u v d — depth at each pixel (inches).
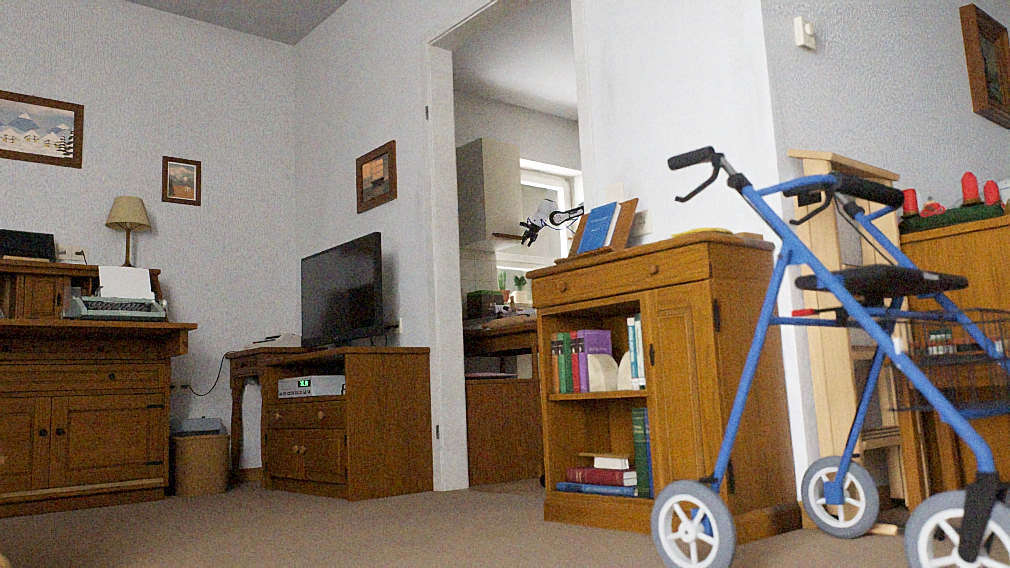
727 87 93.40
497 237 205.38
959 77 129.49
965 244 89.91
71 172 154.03
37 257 141.48
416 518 102.38
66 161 153.02
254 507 122.07
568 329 101.02
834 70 100.34
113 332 128.35
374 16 160.27
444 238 139.35
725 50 93.94
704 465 77.51
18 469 124.85
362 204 157.58
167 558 82.37
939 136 120.04
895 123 110.18
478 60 202.79
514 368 191.01
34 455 126.49
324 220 171.87
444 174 141.46
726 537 58.64
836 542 74.22
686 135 97.63
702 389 78.10
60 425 129.45
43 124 151.86
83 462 130.84
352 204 162.57
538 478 145.12
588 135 110.06
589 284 90.95
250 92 180.73
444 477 132.09
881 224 94.39
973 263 89.14
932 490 90.79
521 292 227.47
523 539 83.57
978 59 131.25
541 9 177.65
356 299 138.68
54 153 152.37
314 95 179.53
